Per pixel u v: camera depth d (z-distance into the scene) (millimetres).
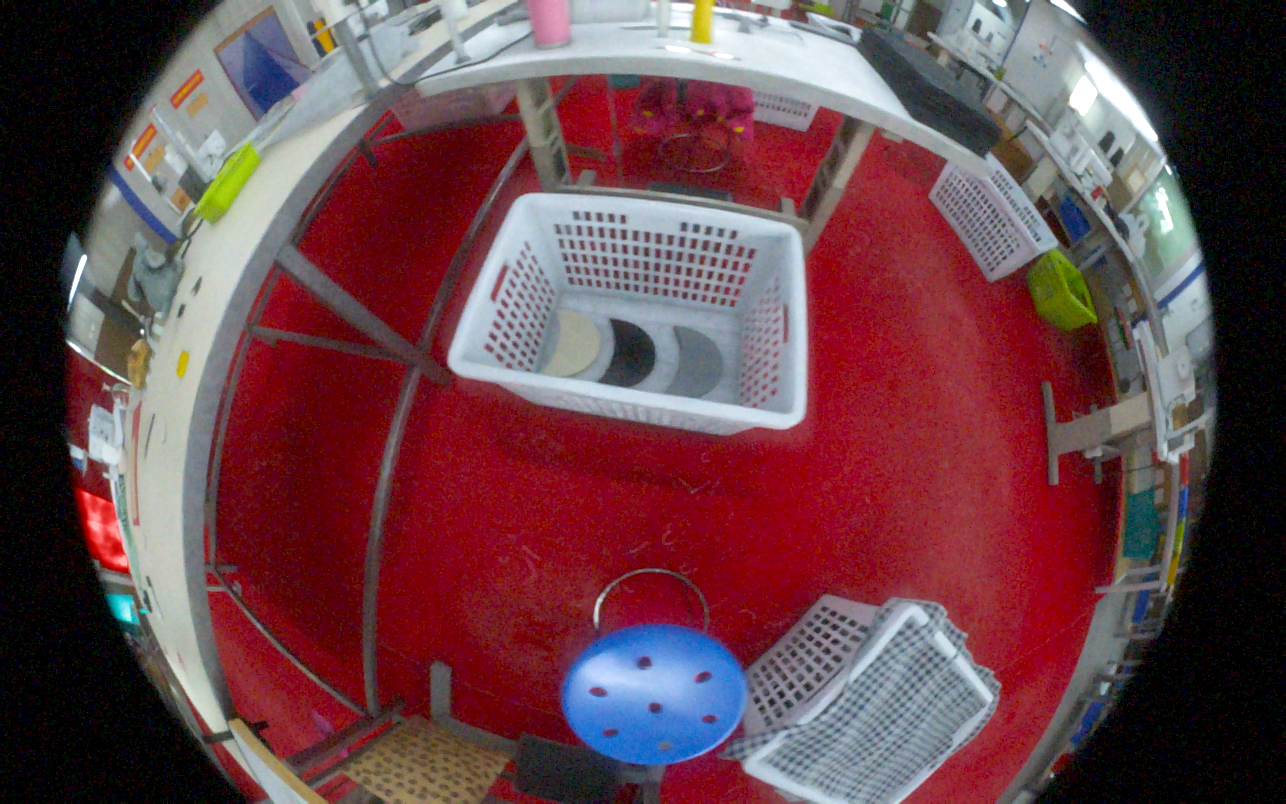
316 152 381
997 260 1071
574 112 1498
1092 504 771
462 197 1311
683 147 1375
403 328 1115
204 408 250
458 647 792
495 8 634
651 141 1391
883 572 842
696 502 934
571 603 850
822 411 1004
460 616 826
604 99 1538
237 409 1026
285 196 344
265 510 886
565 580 871
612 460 973
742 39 457
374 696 565
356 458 970
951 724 366
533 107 667
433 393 1038
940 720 384
